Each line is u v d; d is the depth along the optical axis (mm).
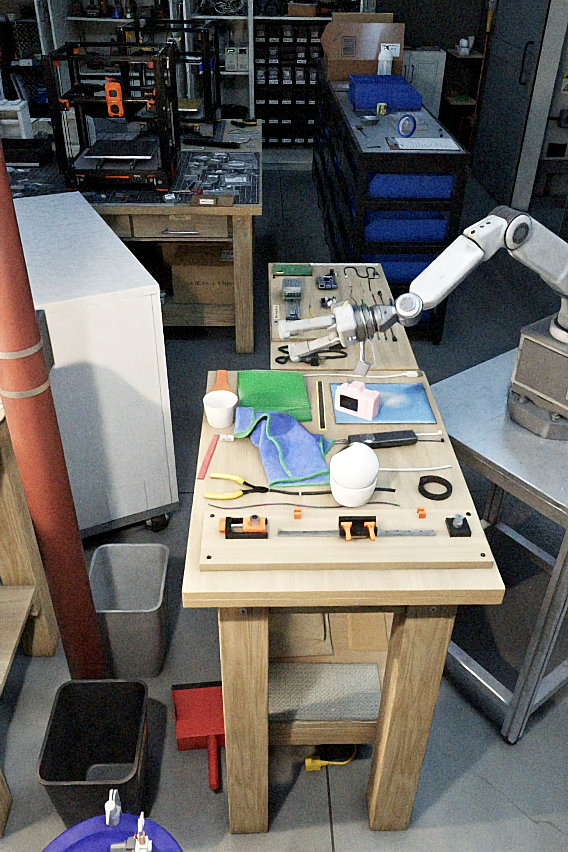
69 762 1666
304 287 2091
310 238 4989
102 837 1287
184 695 1973
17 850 1637
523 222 1267
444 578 1163
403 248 3404
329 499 1322
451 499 1327
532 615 2229
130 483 2317
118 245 2241
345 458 1255
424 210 3303
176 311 3556
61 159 3162
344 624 1812
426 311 3671
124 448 2234
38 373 1271
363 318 1249
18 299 1182
